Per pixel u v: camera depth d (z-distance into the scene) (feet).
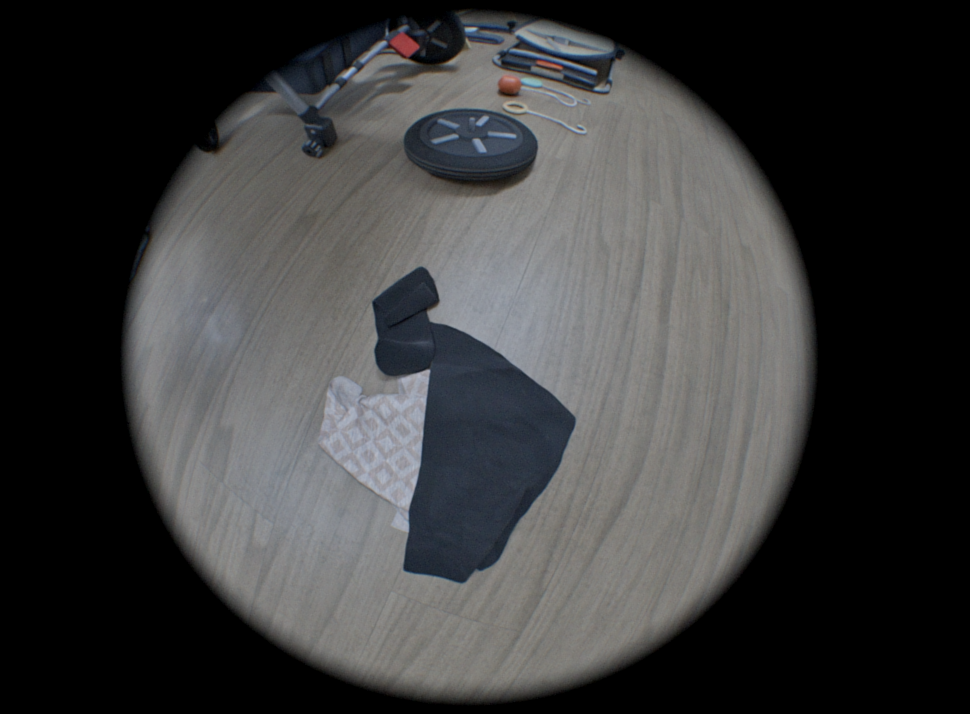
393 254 1.452
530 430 1.175
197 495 1.062
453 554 1.048
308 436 1.194
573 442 1.214
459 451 1.163
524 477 1.088
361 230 1.497
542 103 1.967
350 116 1.881
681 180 1.762
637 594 0.995
